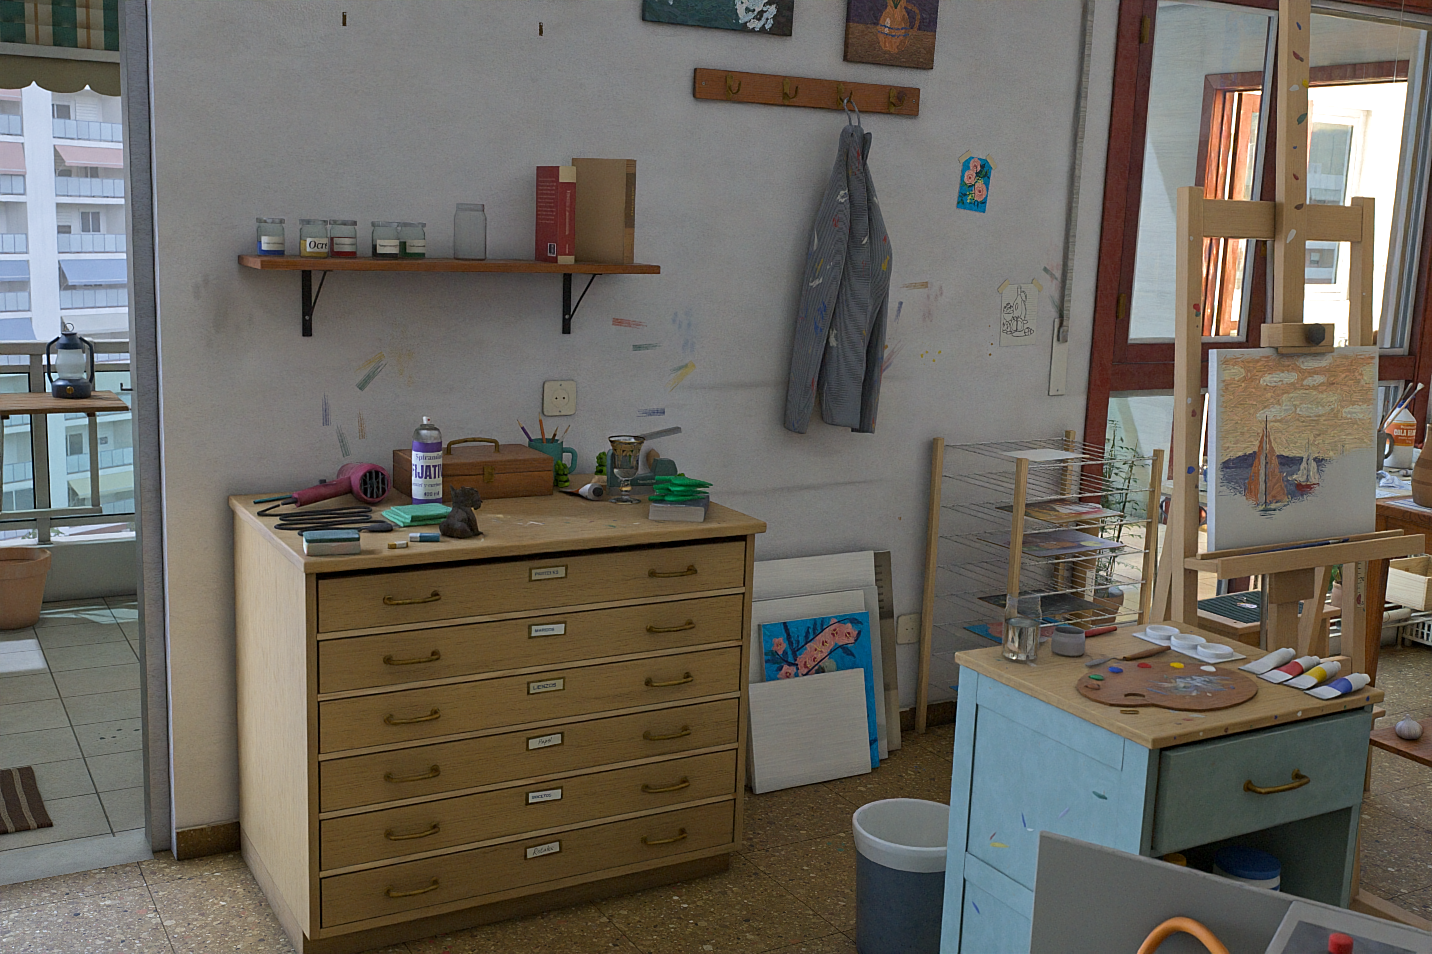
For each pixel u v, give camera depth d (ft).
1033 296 13.504
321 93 10.041
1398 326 16.725
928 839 9.764
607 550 10.631
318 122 10.065
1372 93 26.534
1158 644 7.846
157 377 9.993
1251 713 6.802
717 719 10.135
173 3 9.483
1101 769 6.765
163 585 10.257
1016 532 12.238
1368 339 9.710
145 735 10.499
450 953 9.300
